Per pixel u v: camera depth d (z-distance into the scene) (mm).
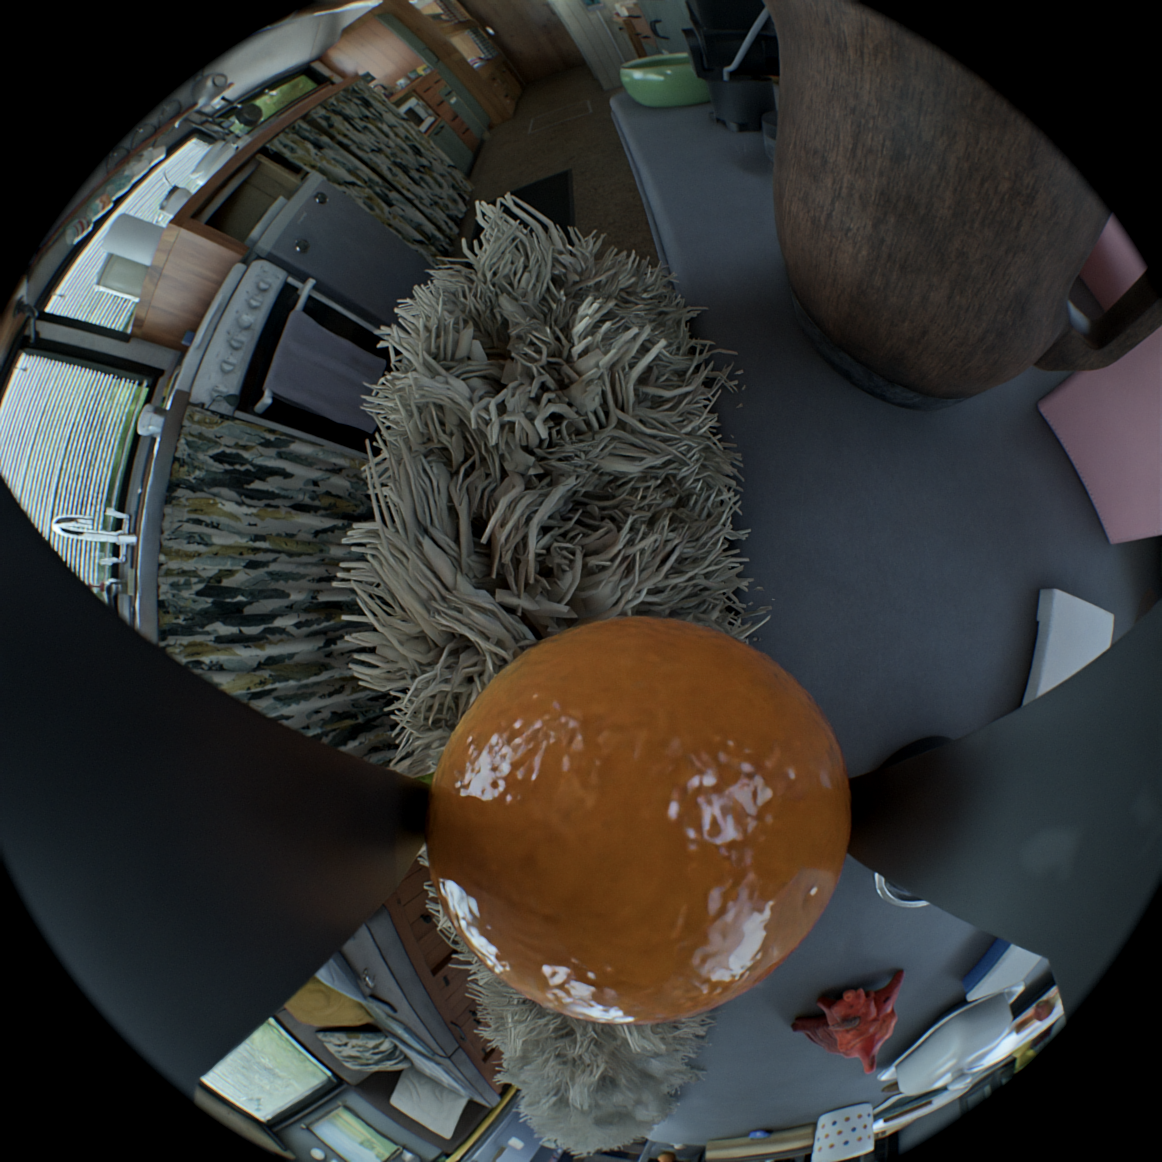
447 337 100
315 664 713
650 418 121
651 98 145
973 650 106
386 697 933
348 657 821
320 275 666
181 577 420
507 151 1276
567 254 117
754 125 121
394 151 714
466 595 93
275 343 599
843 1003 87
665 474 120
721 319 152
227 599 505
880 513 126
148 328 389
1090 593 67
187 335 479
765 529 146
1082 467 63
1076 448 63
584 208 1030
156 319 386
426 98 679
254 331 523
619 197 973
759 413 146
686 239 157
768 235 138
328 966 547
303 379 653
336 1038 499
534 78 1339
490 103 1132
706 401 158
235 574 542
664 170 160
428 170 926
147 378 494
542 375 102
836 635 133
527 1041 91
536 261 106
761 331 144
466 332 102
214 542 479
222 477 488
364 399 844
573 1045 91
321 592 730
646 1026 84
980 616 105
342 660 795
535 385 96
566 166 1085
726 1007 129
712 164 146
